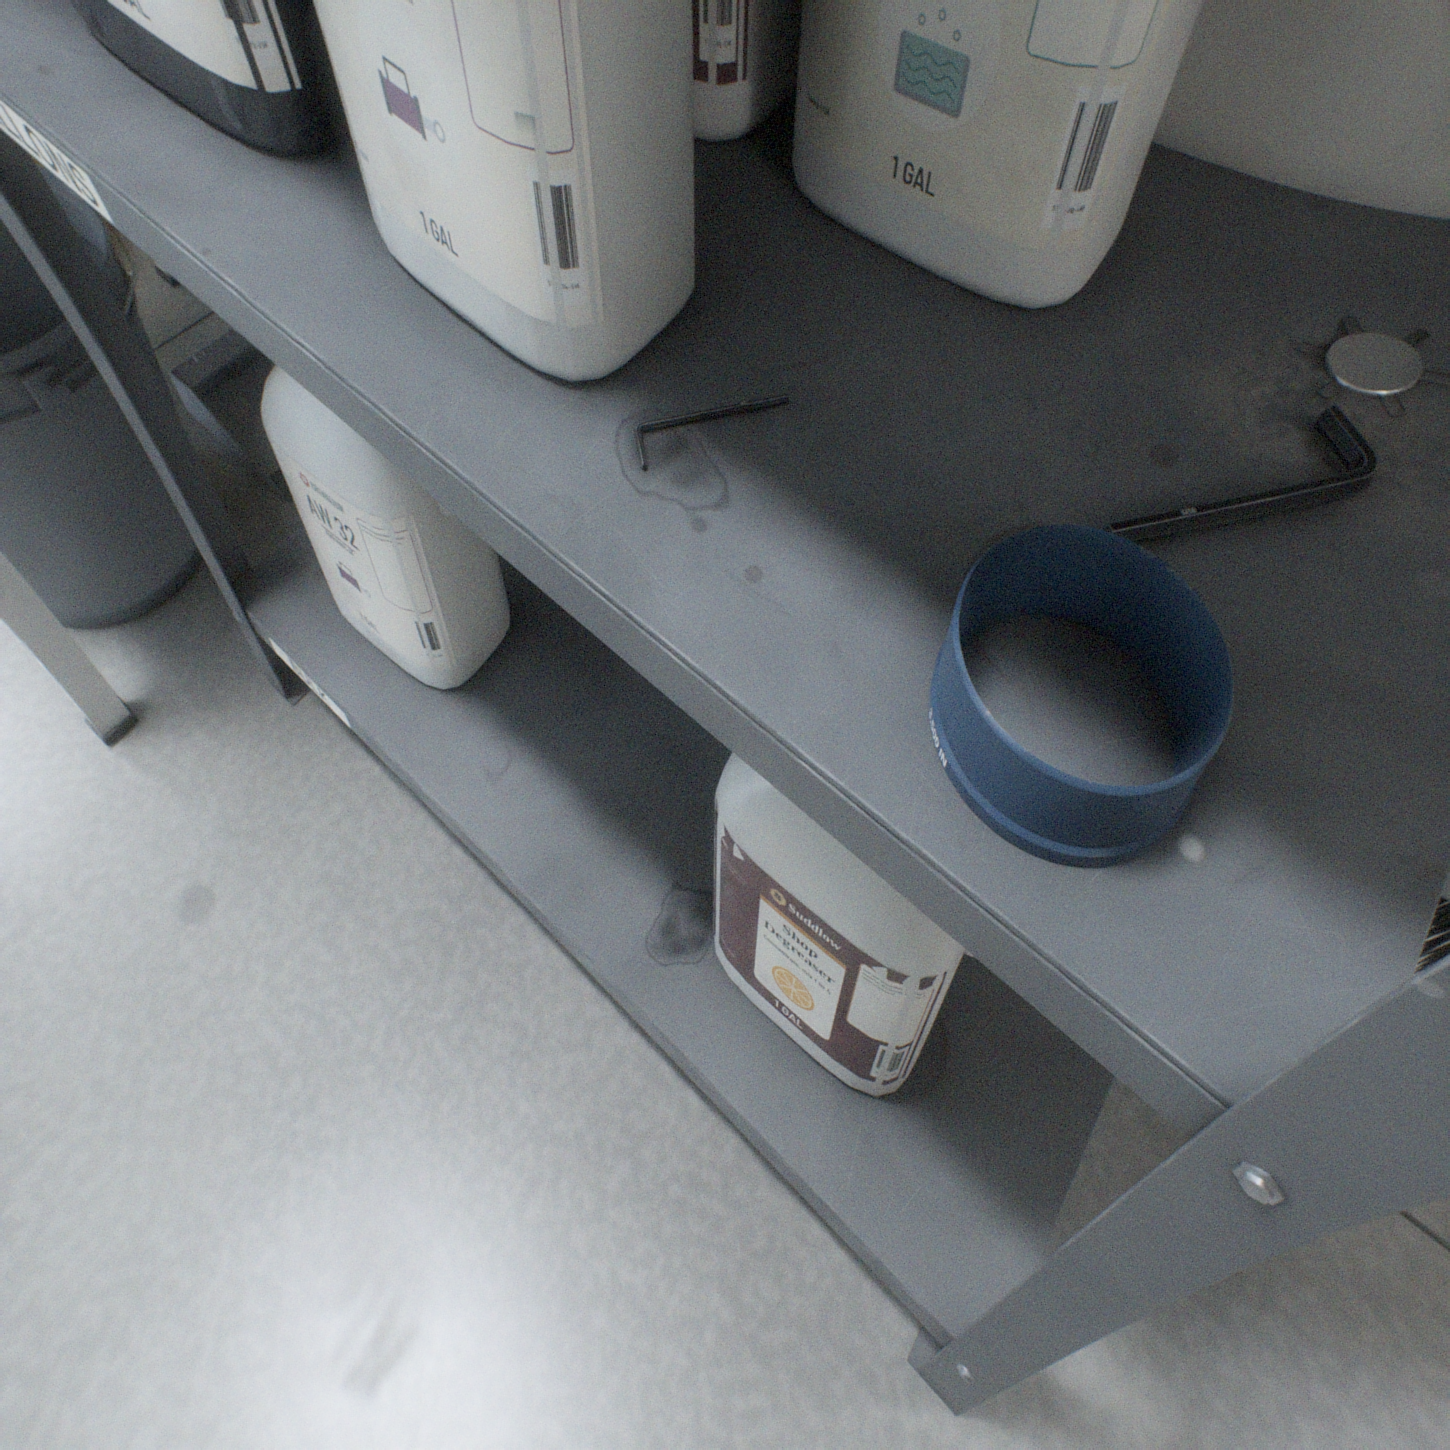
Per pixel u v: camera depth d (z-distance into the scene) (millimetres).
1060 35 400
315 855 928
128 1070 831
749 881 603
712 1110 811
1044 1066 707
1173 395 450
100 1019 853
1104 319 477
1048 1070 706
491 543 445
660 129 405
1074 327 475
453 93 384
